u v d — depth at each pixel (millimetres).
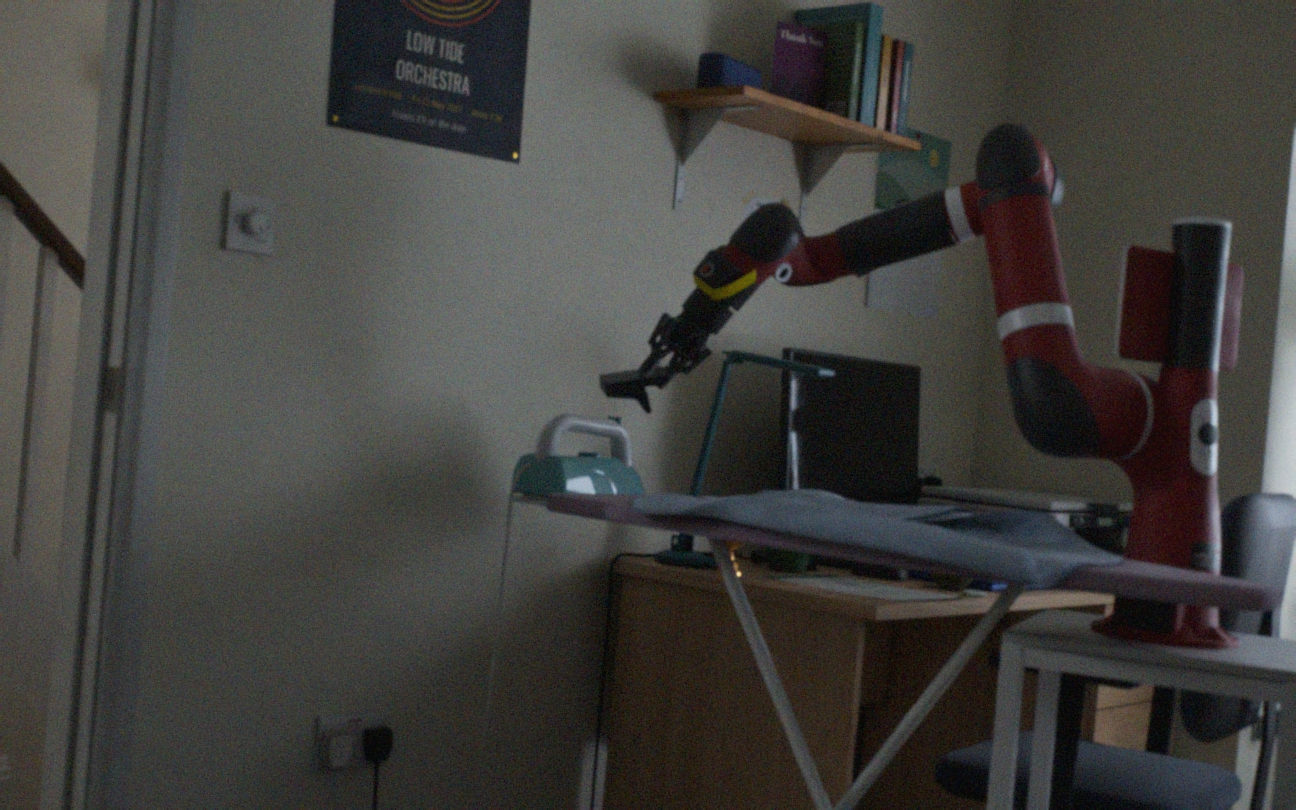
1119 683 2665
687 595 3025
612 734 3128
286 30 2530
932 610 2869
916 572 3258
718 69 3091
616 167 3100
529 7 2903
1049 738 2667
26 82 4549
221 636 2521
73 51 4646
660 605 3066
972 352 4110
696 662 3003
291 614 2616
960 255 4035
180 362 2433
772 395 3511
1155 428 2431
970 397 4118
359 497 2700
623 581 3129
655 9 3150
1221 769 3055
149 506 2395
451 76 2779
